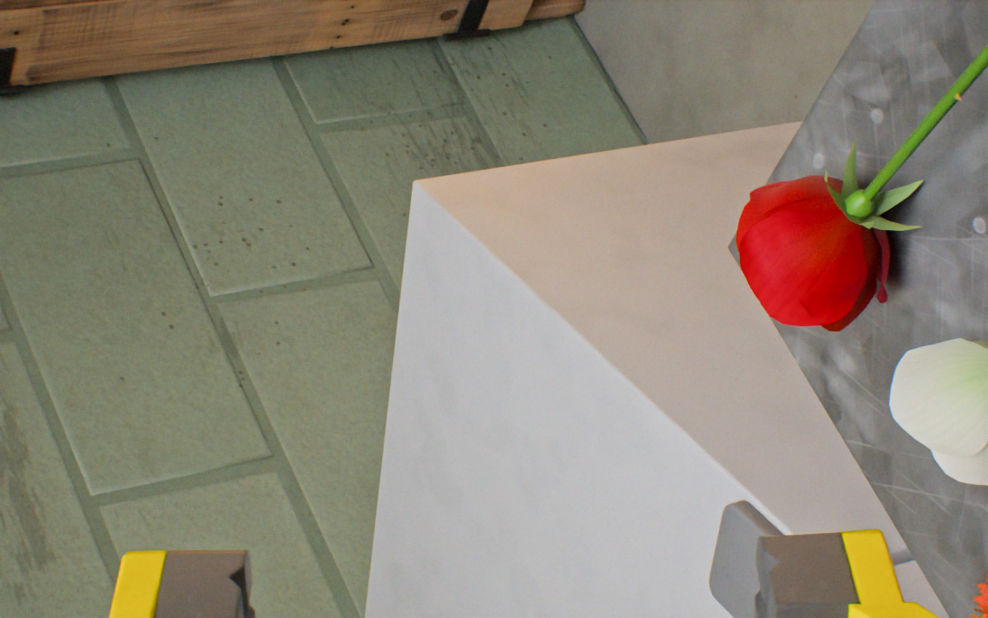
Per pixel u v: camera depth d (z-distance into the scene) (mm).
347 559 2155
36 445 2125
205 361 2246
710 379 1162
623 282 1241
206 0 2365
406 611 1419
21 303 2220
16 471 2101
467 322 1288
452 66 2620
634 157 1380
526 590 1280
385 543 1430
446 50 2633
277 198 2409
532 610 1277
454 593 1358
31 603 2020
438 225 1299
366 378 2298
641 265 1260
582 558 1219
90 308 2243
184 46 2410
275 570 2123
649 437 1142
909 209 871
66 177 2337
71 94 2411
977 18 821
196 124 2439
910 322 881
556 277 1237
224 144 2434
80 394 2176
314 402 2258
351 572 2147
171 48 2404
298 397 2256
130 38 2362
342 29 2504
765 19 2410
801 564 260
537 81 2648
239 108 2473
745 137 1424
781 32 2390
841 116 897
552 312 1205
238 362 2261
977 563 870
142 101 2436
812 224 852
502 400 1268
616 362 1166
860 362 912
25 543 2056
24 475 2101
